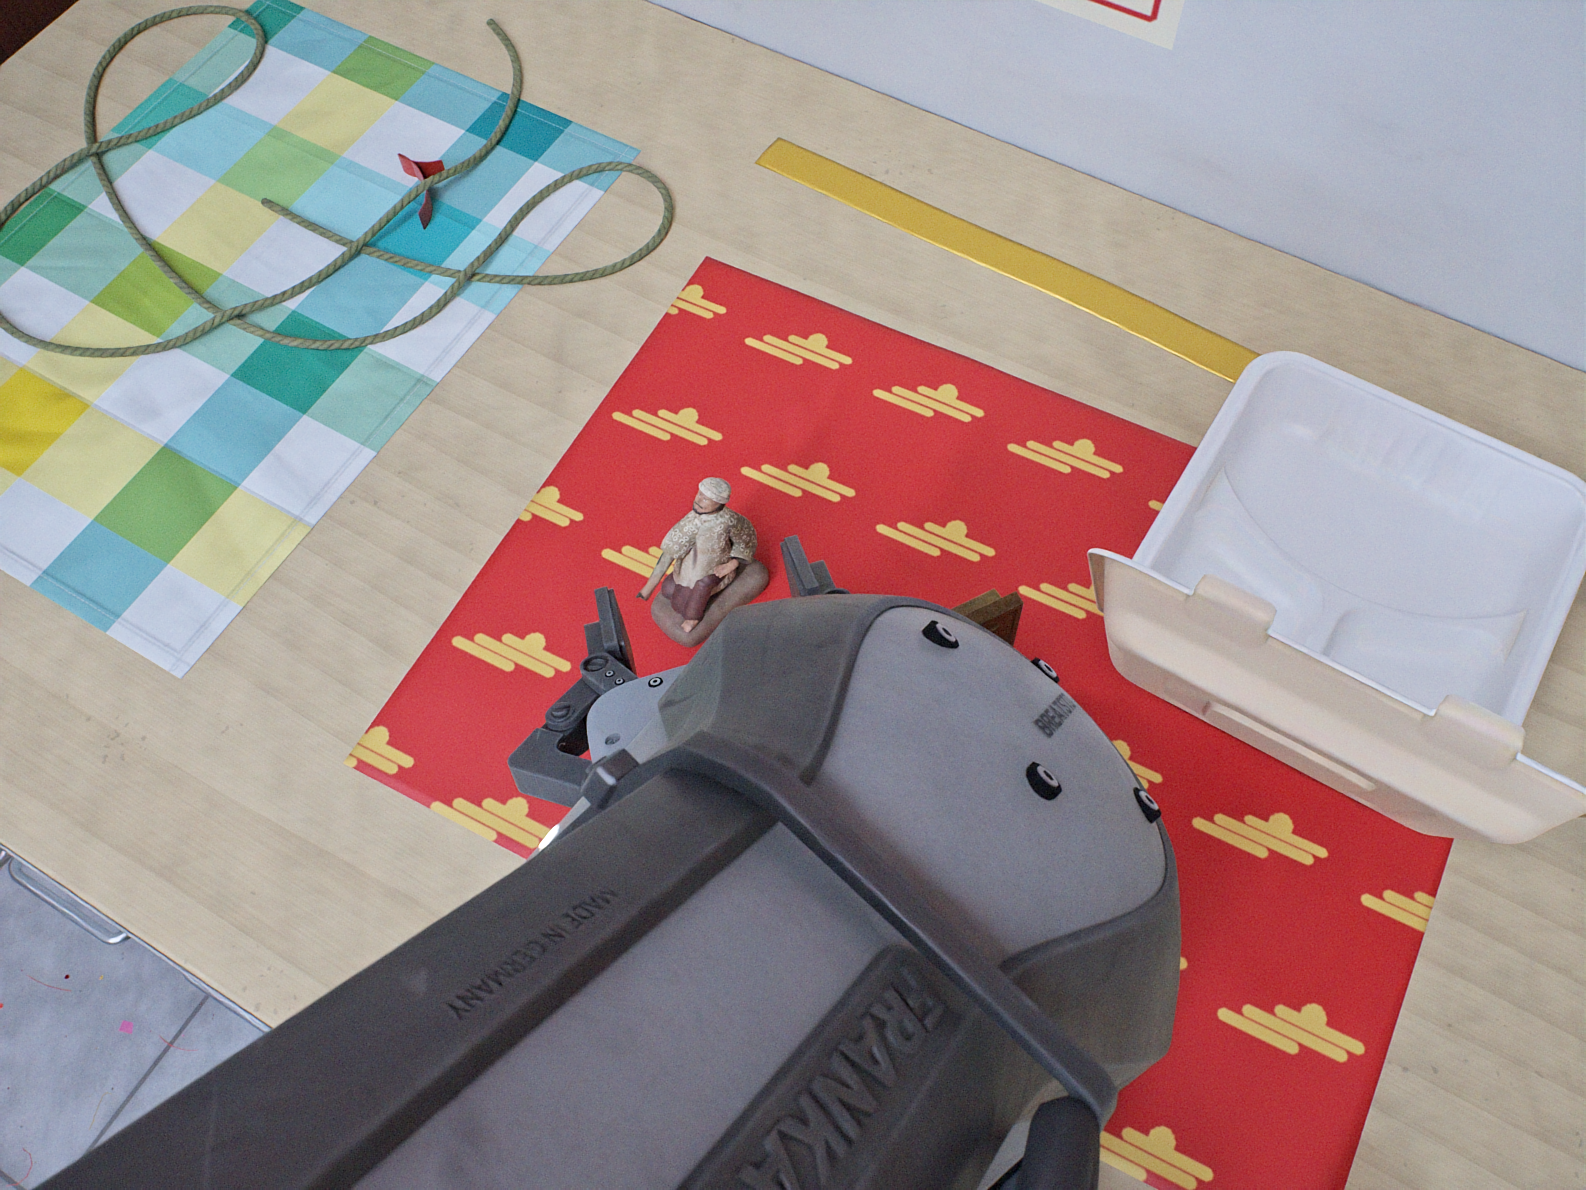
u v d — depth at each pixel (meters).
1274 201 0.758
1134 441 0.718
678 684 0.225
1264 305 0.759
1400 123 0.681
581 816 0.189
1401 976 0.586
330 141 0.830
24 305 0.774
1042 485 0.706
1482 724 0.415
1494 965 0.588
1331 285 0.765
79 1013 1.438
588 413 0.733
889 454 0.716
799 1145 0.134
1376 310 0.756
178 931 0.605
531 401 0.737
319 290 0.775
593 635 0.515
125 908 0.610
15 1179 1.362
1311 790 0.626
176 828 0.627
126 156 0.828
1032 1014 0.160
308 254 0.788
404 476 0.716
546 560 0.690
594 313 0.765
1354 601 0.649
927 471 0.711
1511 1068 0.568
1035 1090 0.172
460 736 0.646
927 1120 0.148
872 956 0.162
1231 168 0.756
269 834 0.625
